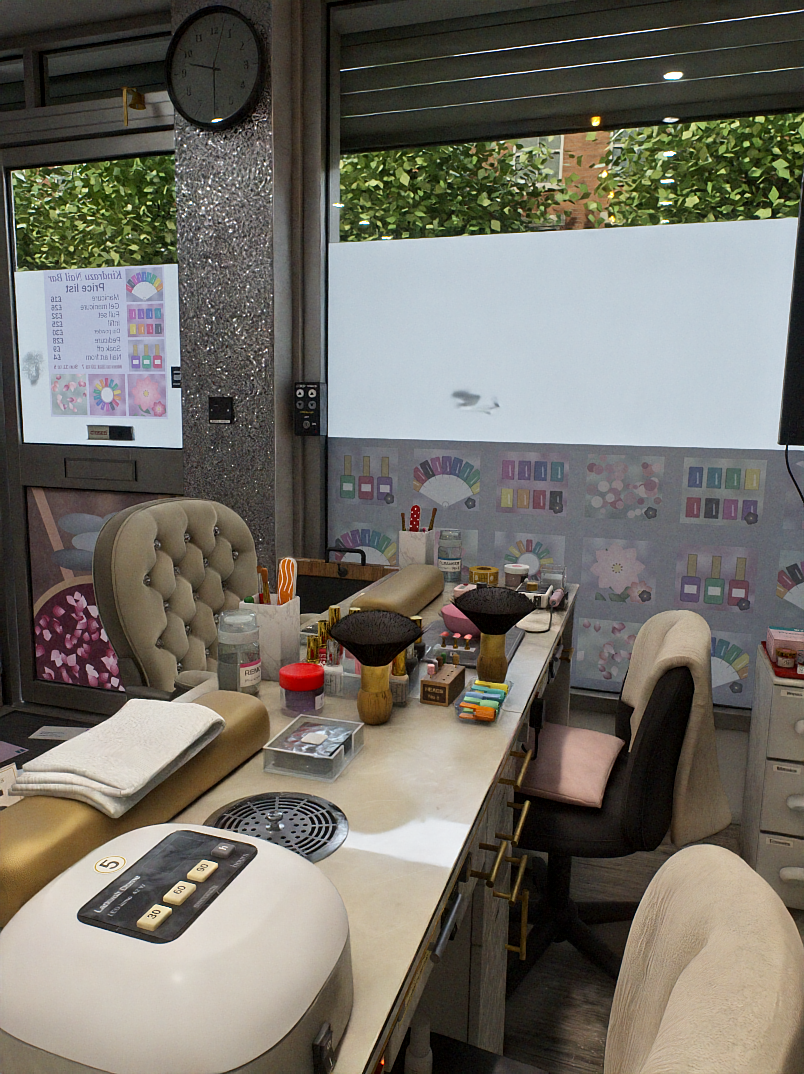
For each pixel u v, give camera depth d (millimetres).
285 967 460
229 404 2424
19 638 3073
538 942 1576
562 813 1462
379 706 1024
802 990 543
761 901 610
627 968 769
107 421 2820
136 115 2558
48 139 2689
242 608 1194
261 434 2413
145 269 2682
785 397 2052
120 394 2786
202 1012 423
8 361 2898
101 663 2986
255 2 2224
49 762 725
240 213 2331
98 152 2653
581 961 1699
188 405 2480
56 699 3058
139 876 513
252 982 442
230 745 879
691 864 715
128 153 2619
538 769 1509
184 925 466
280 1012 443
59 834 652
